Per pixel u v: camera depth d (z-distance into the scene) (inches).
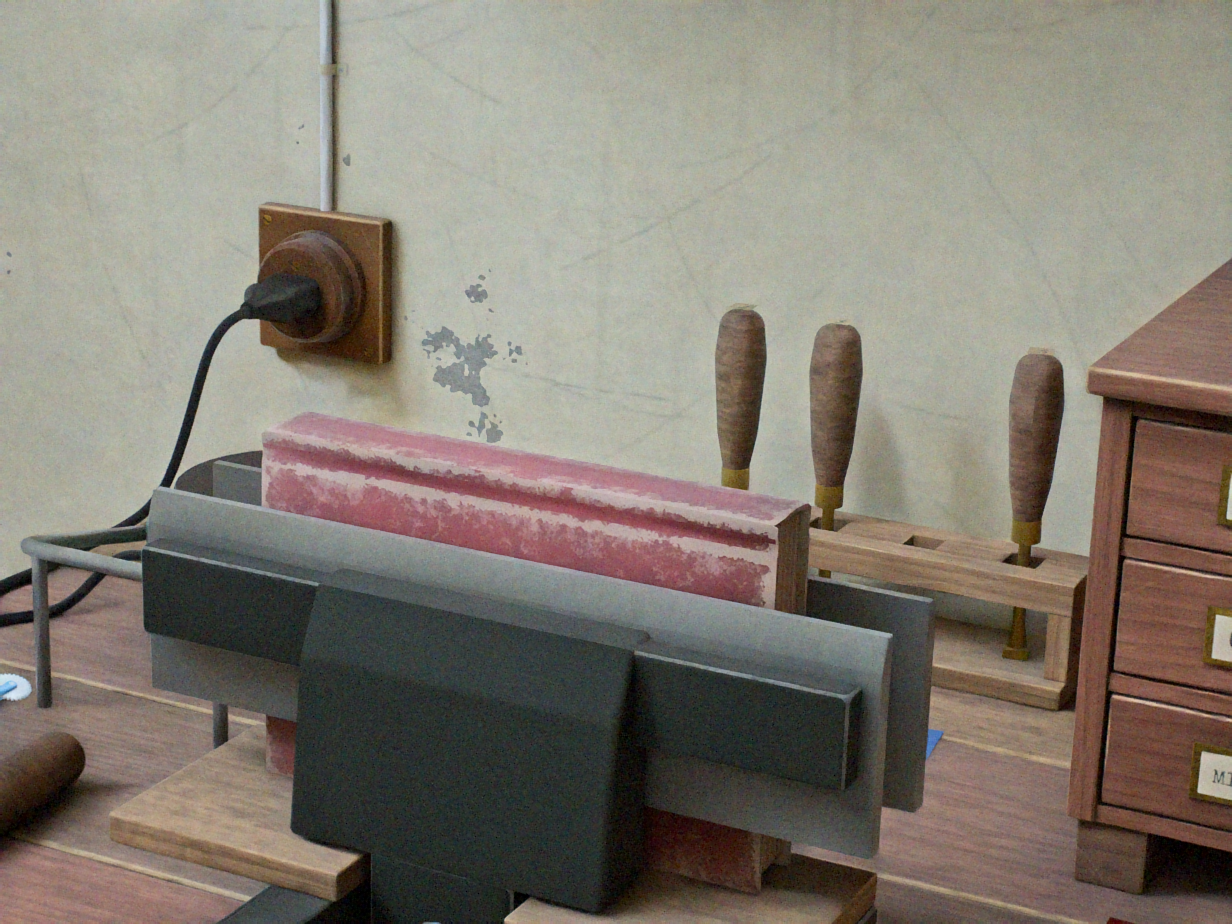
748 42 55.28
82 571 57.77
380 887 38.97
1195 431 41.64
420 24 58.75
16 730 49.49
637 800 37.77
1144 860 44.12
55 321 65.68
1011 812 47.34
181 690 41.55
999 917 43.44
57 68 63.62
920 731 37.79
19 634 54.12
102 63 62.97
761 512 36.93
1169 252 52.36
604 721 36.83
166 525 40.82
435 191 59.70
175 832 39.71
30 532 67.87
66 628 54.51
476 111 58.68
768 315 56.72
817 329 56.28
